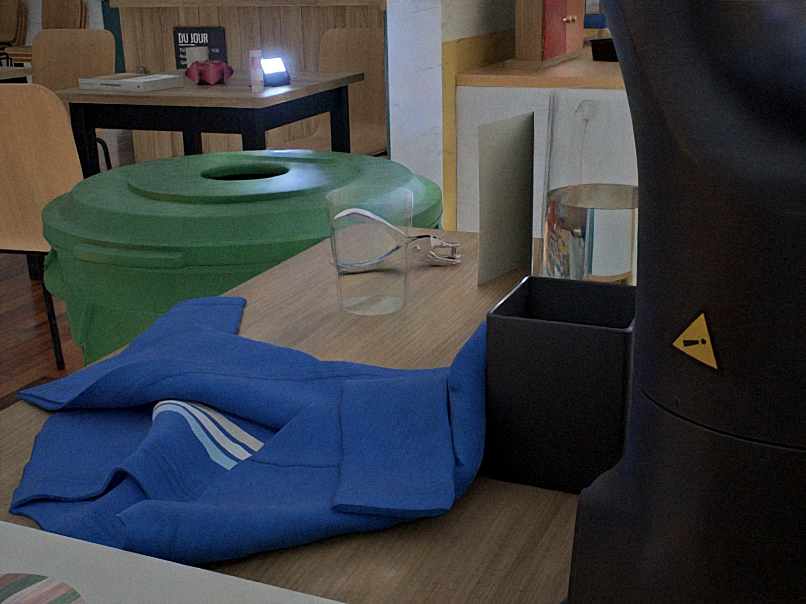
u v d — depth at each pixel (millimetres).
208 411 628
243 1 4787
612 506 372
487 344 554
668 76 305
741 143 290
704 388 313
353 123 3673
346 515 514
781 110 293
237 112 2544
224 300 891
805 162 282
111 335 1363
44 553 477
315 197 1360
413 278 958
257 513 505
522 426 559
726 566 322
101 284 1315
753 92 298
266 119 2594
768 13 310
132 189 1418
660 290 323
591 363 532
